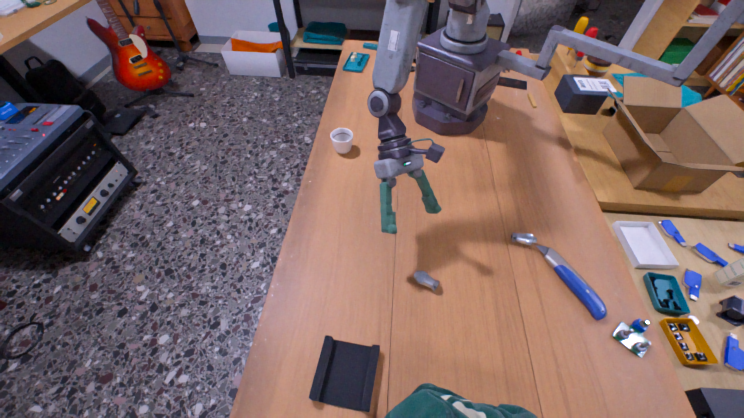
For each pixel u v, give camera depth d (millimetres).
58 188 1390
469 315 610
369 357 556
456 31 781
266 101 2379
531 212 768
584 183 830
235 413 505
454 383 537
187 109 2304
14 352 1277
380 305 619
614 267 678
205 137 2114
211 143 2077
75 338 1313
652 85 918
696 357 600
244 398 518
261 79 2568
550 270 672
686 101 1070
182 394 1194
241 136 2125
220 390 1204
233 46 2589
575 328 597
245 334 1333
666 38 2343
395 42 492
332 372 541
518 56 805
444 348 572
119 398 1184
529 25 3028
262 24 2773
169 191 1816
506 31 2701
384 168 550
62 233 1433
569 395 529
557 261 661
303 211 760
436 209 620
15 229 1354
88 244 1592
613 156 926
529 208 775
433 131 949
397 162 553
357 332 587
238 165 1954
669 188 833
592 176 874
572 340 583
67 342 1303
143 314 1379
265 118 2250
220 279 1485
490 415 447
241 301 1421
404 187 813
